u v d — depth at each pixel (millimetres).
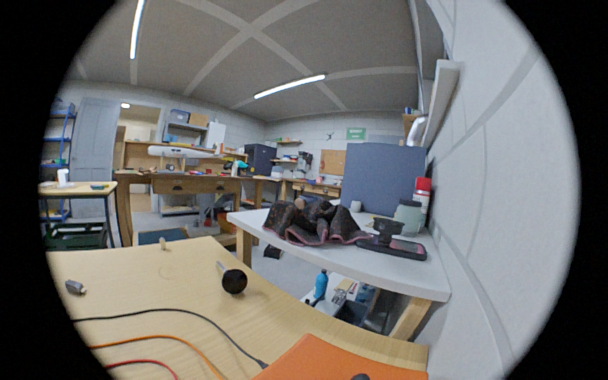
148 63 1002
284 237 355
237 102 2948
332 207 447
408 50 1011
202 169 1802
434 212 489
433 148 657
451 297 156
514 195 70
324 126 3357
